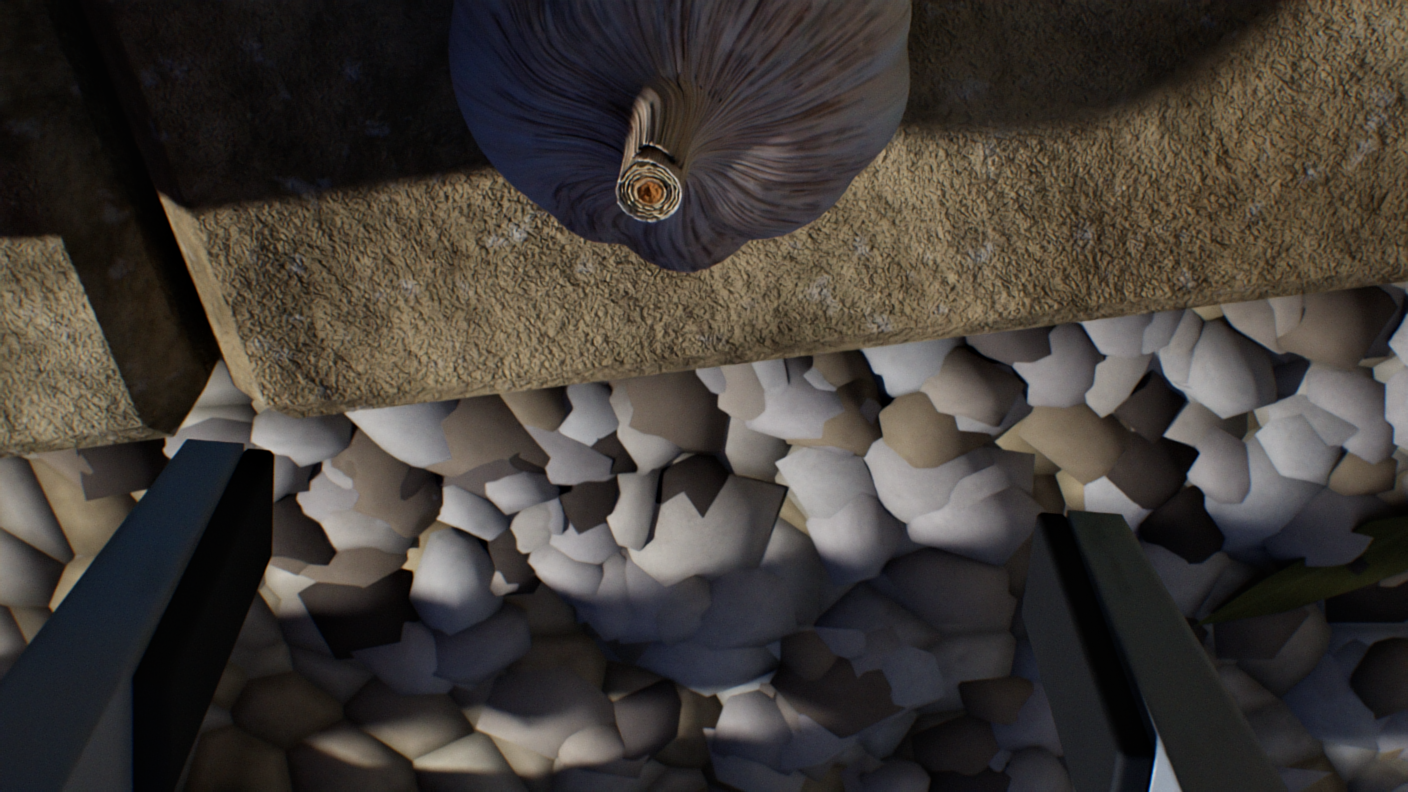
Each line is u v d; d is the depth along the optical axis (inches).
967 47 12.39
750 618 16.18
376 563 16.25
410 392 14.14
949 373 14.82
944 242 13.12
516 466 15.53
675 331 13.64
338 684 17.14
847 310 13.45
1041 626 5.76
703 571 16.02
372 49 12.70
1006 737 16.74
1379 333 14.44
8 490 16.30
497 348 13.82
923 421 15.06
